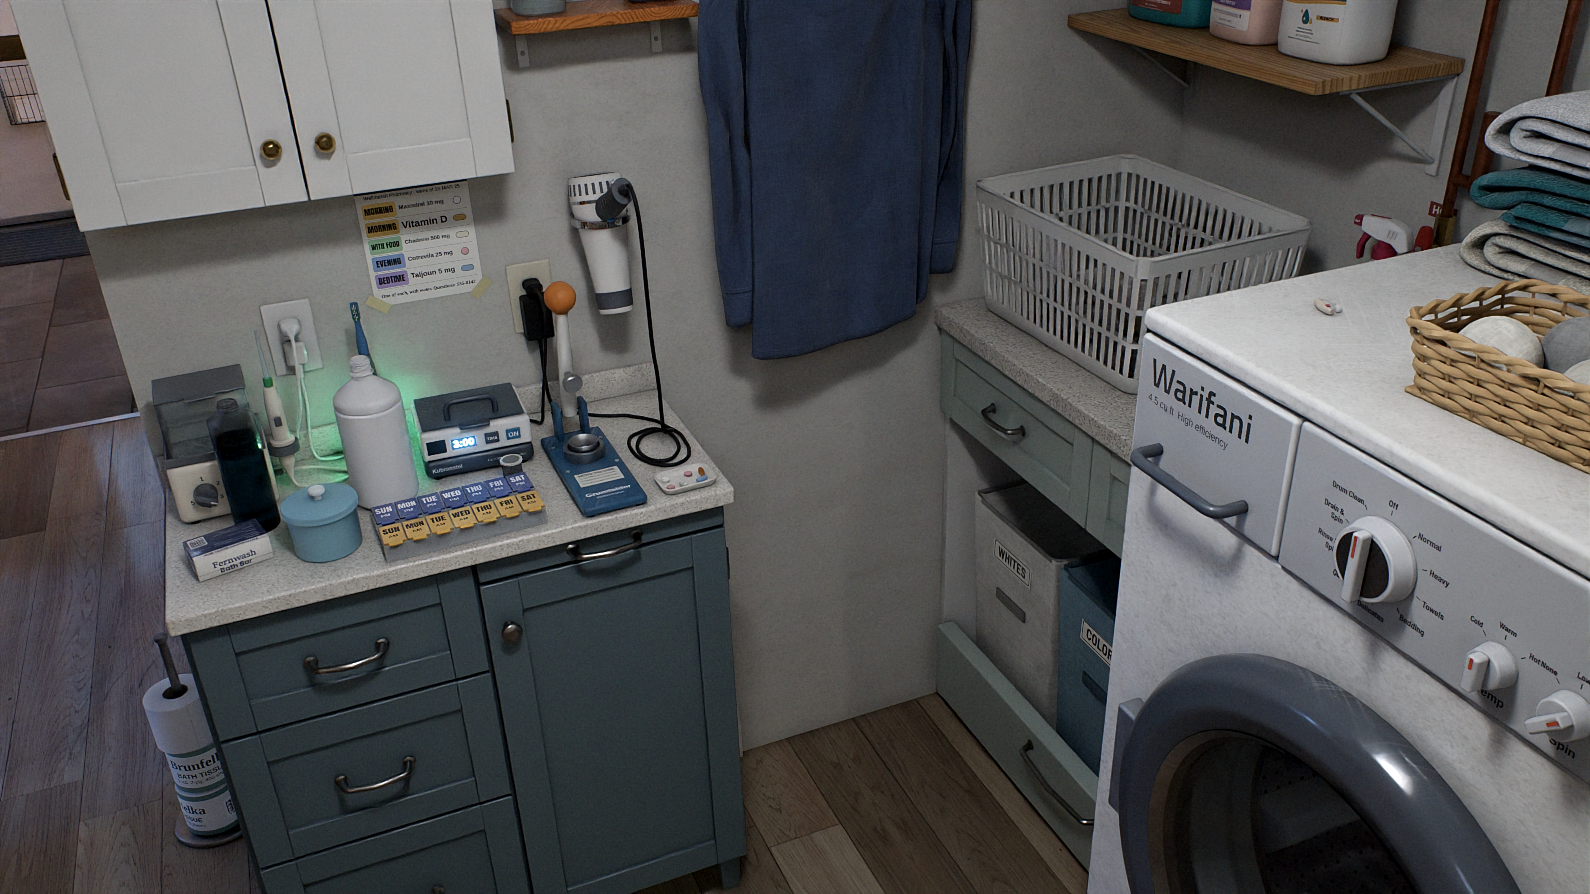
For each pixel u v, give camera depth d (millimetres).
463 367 2092
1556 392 923
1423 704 1008
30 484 3800
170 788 2648
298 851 1923
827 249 2120
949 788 2579
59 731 2818
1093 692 2302
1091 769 2387
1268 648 1167
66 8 1555
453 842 2038
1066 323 2136
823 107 1997
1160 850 1343
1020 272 2386
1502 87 1807
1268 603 1154
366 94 1727
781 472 2427
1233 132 2319
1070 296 2231
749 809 2544
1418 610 985
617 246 1988
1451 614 956
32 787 2665
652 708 2080
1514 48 1778
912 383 2458
